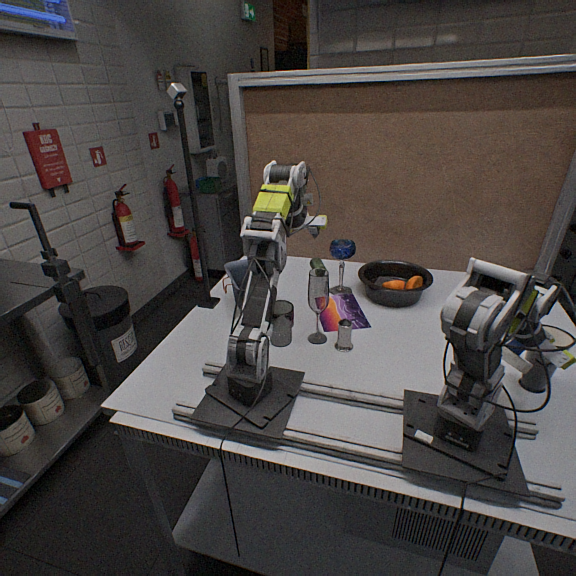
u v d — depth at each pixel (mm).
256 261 769
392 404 810
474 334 494
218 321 1171
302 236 1543
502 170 1221
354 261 1530
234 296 1254
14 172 1798
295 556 1181
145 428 809
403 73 1145
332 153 1349
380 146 1291
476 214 1308
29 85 1823
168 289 3169
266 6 4469
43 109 1904
